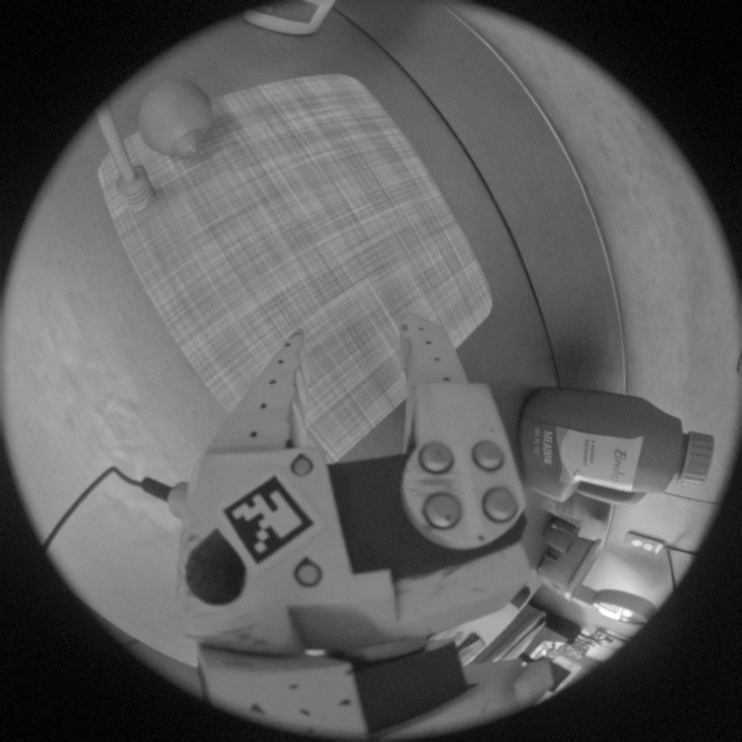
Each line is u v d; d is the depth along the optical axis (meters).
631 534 0.350
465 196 0.238
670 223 0.123
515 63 0.126
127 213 0.106
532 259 0.272
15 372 0.067
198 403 0.143
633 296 0.205
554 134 0.154
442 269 0.222
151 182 0.110
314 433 0.177
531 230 0.249
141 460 0.124
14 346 0.066
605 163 0.145
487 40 0.113
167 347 0.132
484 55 0.128
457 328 0.233
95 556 0.093
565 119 0.143
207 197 0.132
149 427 0.127
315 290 0.172
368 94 0.176
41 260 0.074
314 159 0.162
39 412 0.081
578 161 0.167
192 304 0.136
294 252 0.163
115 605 0.091
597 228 0.187
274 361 0.086
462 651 0.326
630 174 0.131
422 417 0.053
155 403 0.129
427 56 0.162
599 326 0.247
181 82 0.070
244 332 0.153
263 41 0.118
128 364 0.120
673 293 0.157
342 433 0.187
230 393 0.150
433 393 0.058
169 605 0.120
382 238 0.193
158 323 0.128
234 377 0.151
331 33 0.147
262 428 0.063
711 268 0.101
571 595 0.344
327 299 0.176
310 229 0.167
